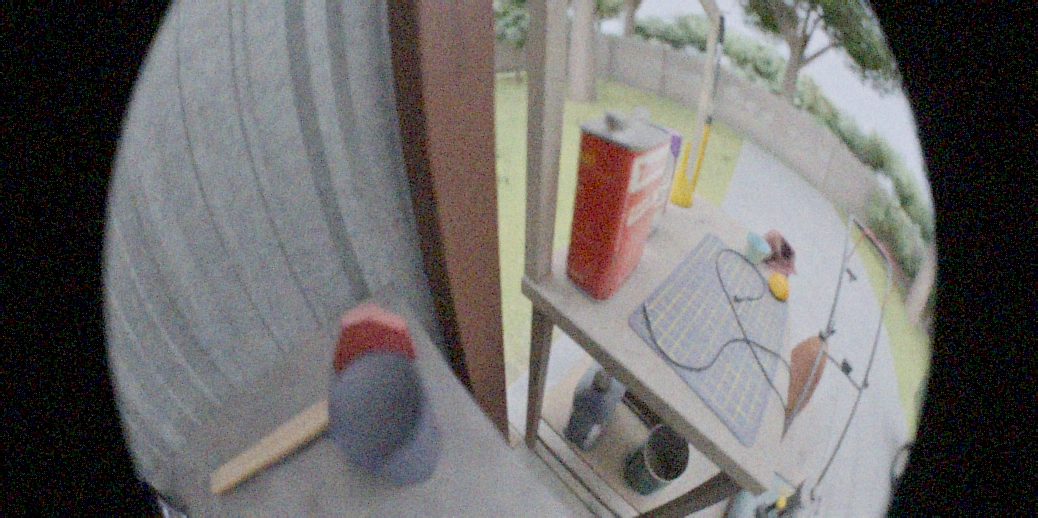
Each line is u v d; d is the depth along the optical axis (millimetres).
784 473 701
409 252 462
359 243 353
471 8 214
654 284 495
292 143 239
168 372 122
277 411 220
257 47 139
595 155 346
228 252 207
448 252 354
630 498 645
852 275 464
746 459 251
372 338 250
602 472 711
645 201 388
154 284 94
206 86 100
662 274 514
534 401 735
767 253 497
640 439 771
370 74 277
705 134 853
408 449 151
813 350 714
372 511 177
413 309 524
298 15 152
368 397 206
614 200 354
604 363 416
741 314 432
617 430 801
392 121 335
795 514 355
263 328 288
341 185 297
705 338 401
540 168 369
